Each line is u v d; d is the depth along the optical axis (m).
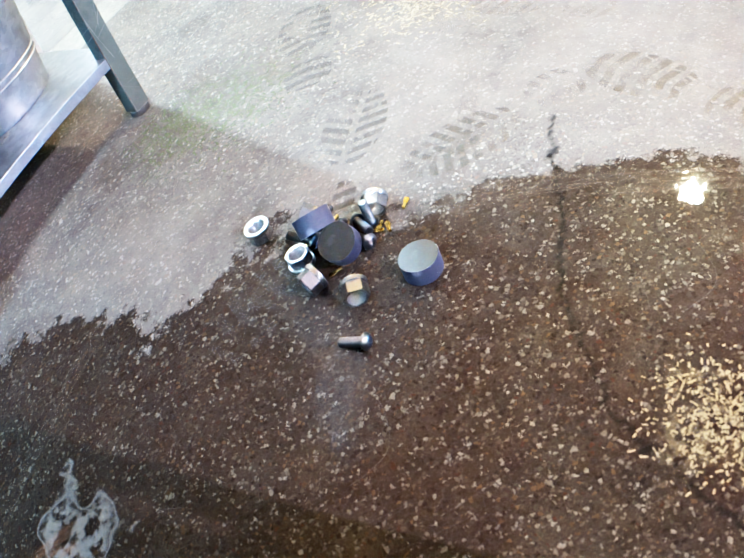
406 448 0.786
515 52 1.086
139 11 1.304
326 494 0.765
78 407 0.827
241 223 0.951
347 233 0.878
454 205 0.940
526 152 0.979
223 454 0.789
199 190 0.991
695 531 0.739
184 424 0.809
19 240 0.987
